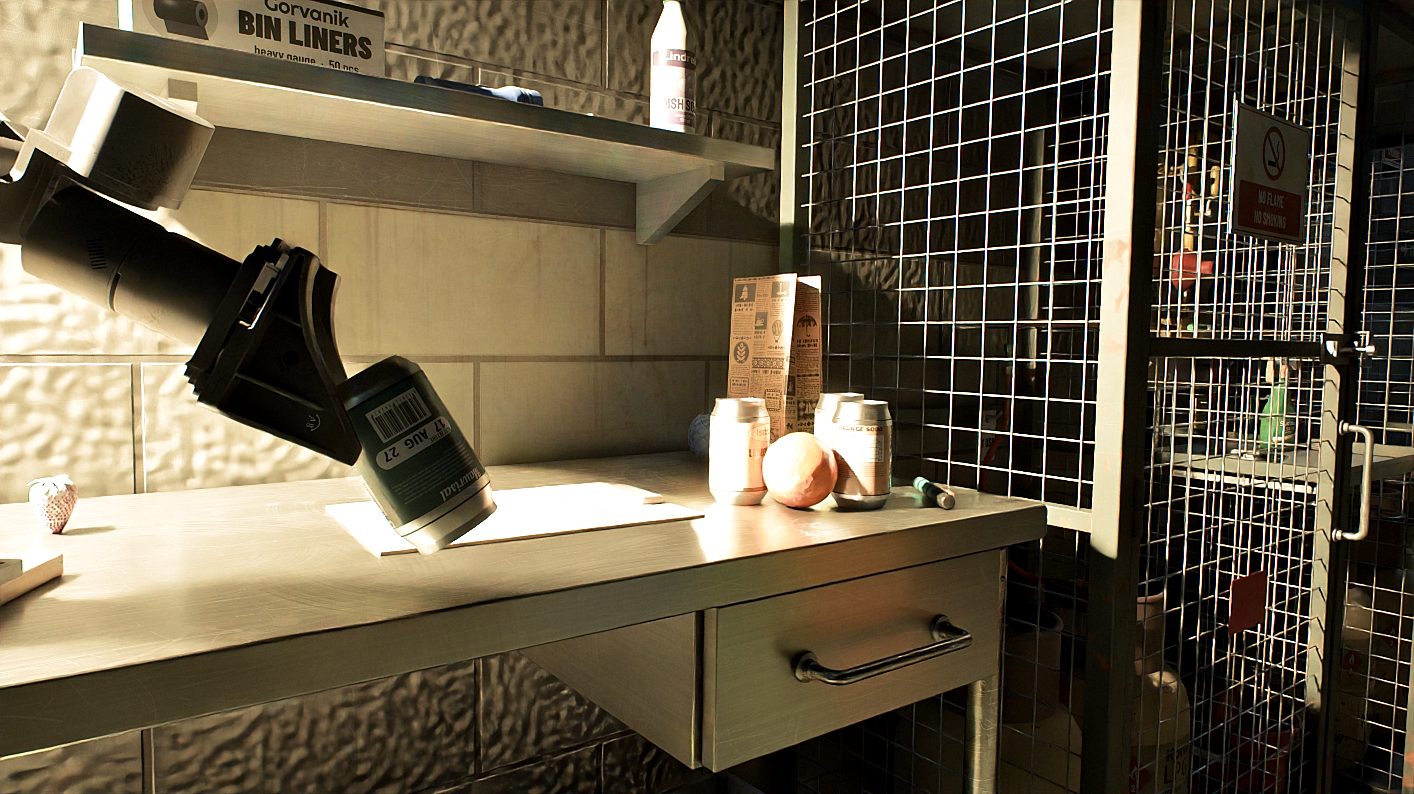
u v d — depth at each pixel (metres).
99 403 0.975
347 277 1.122
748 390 1.236
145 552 0.730
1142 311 1.066
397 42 1.141
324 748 1.141
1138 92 1.024
